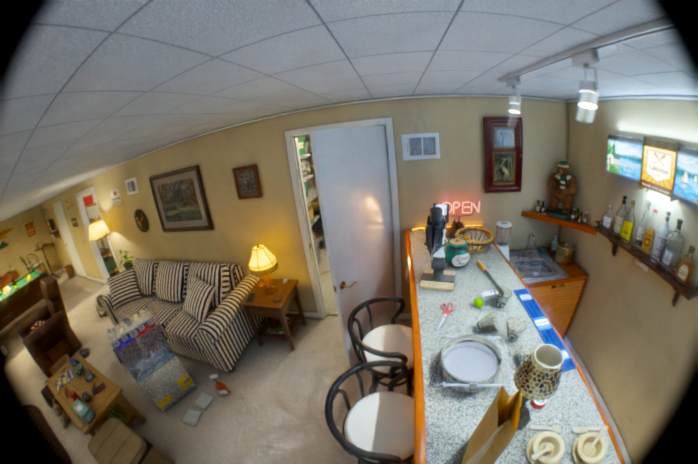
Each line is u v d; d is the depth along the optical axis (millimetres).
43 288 1646
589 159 1427
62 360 1501
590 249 1483
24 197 1365
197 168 2348
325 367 2078
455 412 654
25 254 3108
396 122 1946
